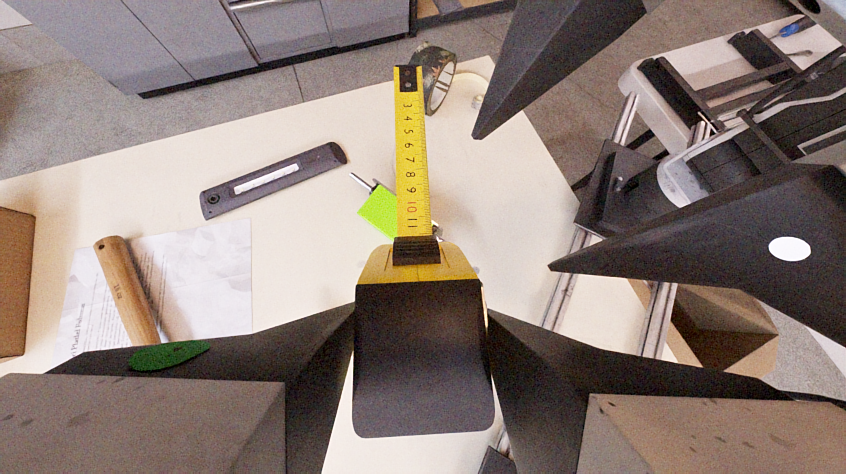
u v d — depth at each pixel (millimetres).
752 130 269
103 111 1389
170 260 402
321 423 56
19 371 348
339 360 69
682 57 645
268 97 1463
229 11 1179
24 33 1332
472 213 449
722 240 55
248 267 403
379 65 1575
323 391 56
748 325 970
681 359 888
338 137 489
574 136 1461
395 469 330
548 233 443
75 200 428
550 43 75
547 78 91
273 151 474
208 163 460
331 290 398
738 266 54
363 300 81
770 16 1880
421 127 168
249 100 1451
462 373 74
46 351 357
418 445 339
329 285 401
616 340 391
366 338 76
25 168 1265
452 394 73
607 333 394
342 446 336
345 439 338
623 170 442
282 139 483
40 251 400
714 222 56
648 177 386
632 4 75
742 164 285
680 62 639
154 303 381
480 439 344
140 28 1107
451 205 453
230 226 423
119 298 354
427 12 1600
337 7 1301
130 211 426
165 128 1370
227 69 1374
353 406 73
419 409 74
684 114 569
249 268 403
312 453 51
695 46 660
